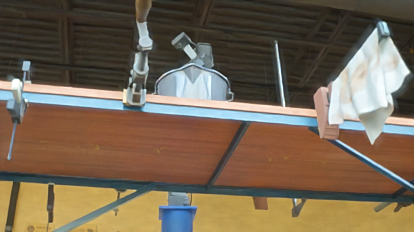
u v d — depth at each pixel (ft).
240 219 21.255
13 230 19.092
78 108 4.960
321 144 5.775
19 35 19.898
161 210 7.283
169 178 6.620
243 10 18.906
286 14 19.183
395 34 20.090
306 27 19.833
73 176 6.511
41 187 20.204
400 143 5.794
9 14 18.690
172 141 5.643
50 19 19.210
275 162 6.209
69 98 4.734
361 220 22.379
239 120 5.229
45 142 5.626
